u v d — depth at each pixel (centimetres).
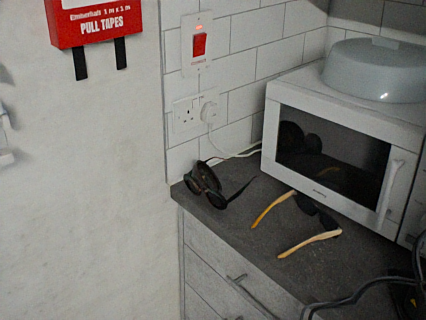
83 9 69.8
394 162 68.5
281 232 84.3
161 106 93.4
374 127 74.5
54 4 66.6
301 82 90.8
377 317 64.0
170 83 91.8
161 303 118.1
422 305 59.4
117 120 87.4
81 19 70.2
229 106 106.2
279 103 91.6
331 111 81.2
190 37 89.3
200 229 99.1
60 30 68.6
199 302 110.2
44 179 81.6
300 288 71.6
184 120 96.9
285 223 86.7
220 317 102.9
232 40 98.8
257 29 102.7
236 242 84.3
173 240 111.8
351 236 81.7
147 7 82.5
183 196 97.3
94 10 71.0
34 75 73.3
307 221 86.8
